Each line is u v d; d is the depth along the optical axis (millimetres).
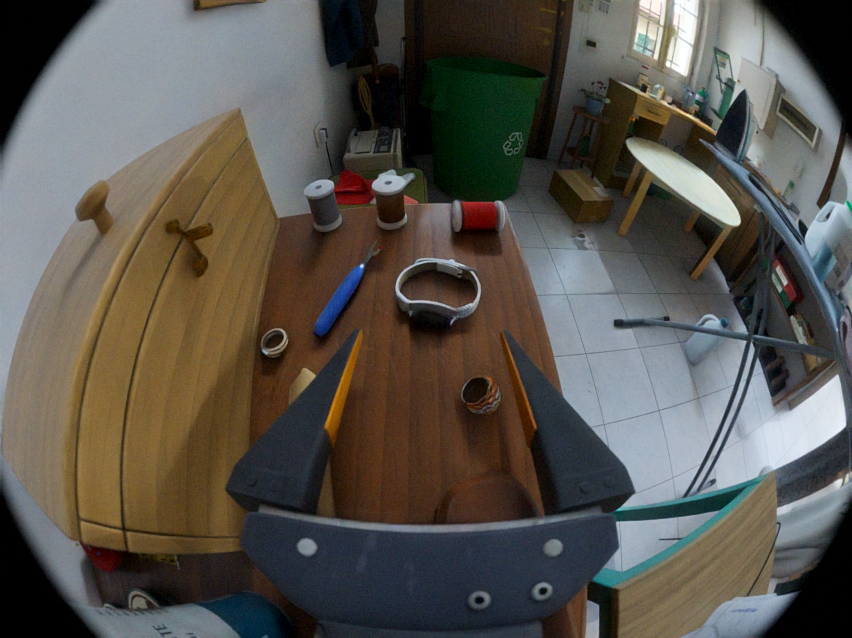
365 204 936
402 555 66
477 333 210
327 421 118
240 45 347
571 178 1598
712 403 964
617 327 1210
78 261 76
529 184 1822
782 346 415
